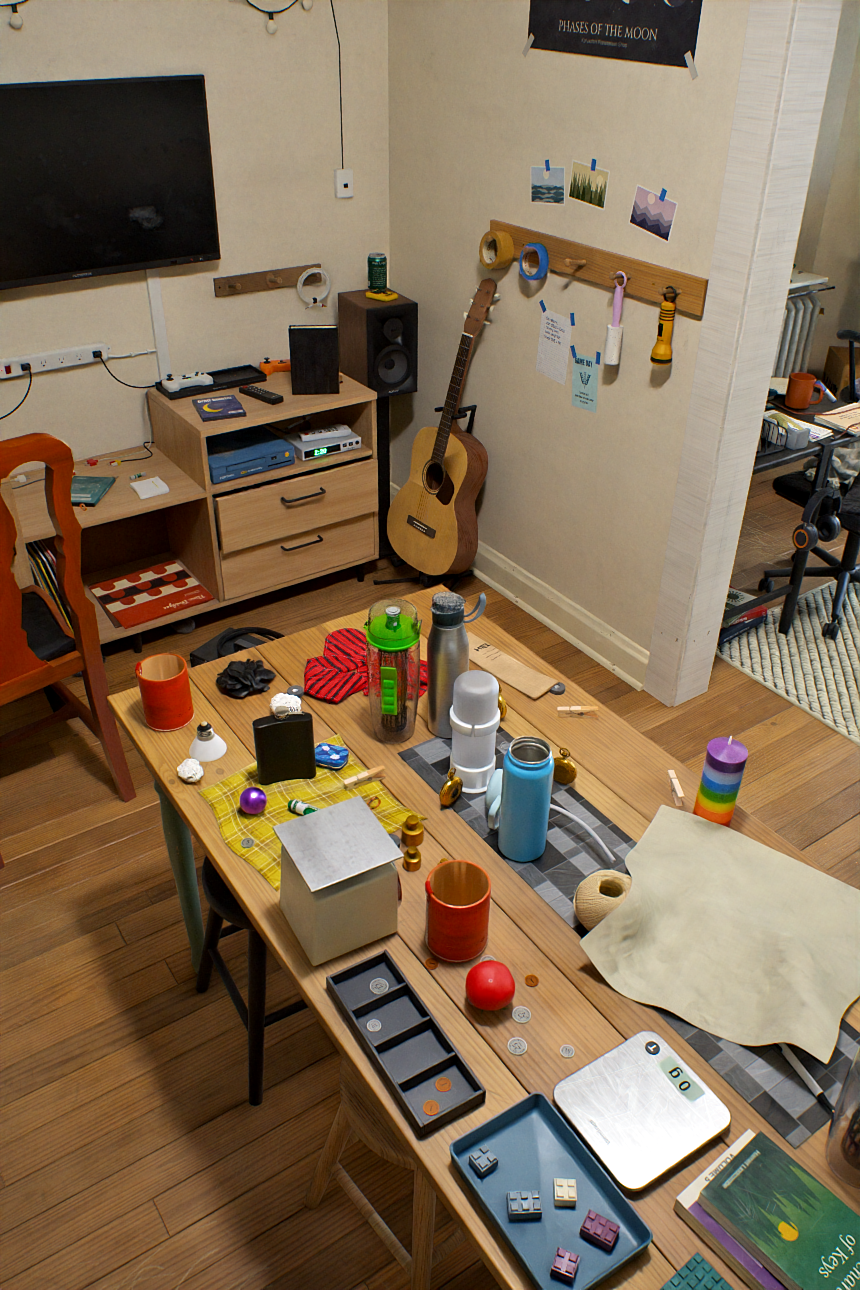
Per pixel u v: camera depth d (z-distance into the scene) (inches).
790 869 57.65
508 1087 45.97
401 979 50.23
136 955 87.35
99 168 110.18
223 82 116.55
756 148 85.68
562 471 123.11
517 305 120.49
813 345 202.89
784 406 122.87
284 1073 77.99
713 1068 46.80
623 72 96.04
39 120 104.46
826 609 138.39
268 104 120.78
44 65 105.17
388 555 148.38
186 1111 75.10
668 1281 38.66
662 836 59.82
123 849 98.13
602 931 51.17
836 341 201.57
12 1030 80.67
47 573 113.99
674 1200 41.56
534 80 106.33
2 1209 68.44
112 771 102.47
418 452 133.36
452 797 61.36
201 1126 74.11
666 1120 43.89
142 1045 79.82
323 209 131.43
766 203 87.47
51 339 119.43
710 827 59.79
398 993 49.68
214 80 115.86
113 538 134.29
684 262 97.27
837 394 189.12
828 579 145.30
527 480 129.65
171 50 111.64
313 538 132.36
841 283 195.35
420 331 139.74
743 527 159.07
